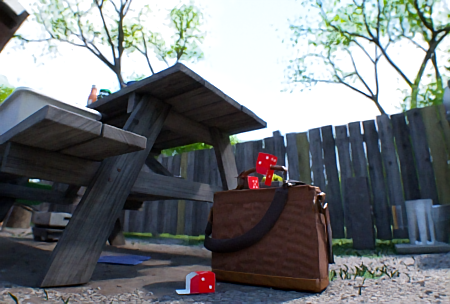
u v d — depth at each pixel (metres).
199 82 1.041
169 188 1.181
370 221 1.952
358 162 2.585
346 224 2.500
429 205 1.554
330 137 2.815
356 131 2.672
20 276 0.782
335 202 2.615
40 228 2.182
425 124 2.312
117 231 2.298
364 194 2.026
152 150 1.908
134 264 1.216
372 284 0.809
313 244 0.767
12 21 3.072
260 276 0.831
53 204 2.402
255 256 0.857
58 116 0.575
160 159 4.299
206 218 3.470
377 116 2.588
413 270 0.987
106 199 0.885
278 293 0.745
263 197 0.903
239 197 0.956
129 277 0.940
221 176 1.507
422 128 2.319
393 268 1.057
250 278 0.849
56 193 1.898
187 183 1.282
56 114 0.572
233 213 0.950
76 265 0.758
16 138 0.681
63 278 0.719
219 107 1.253
